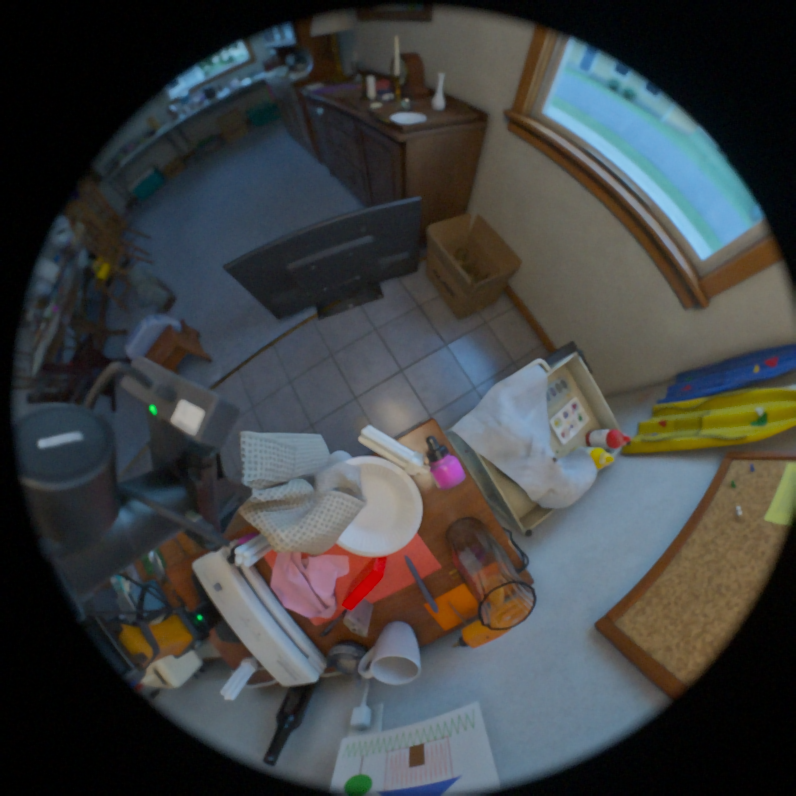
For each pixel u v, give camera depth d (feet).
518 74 1.269
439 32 1.192
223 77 3.731
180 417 0.357
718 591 0.373
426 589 1.195
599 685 0.439
